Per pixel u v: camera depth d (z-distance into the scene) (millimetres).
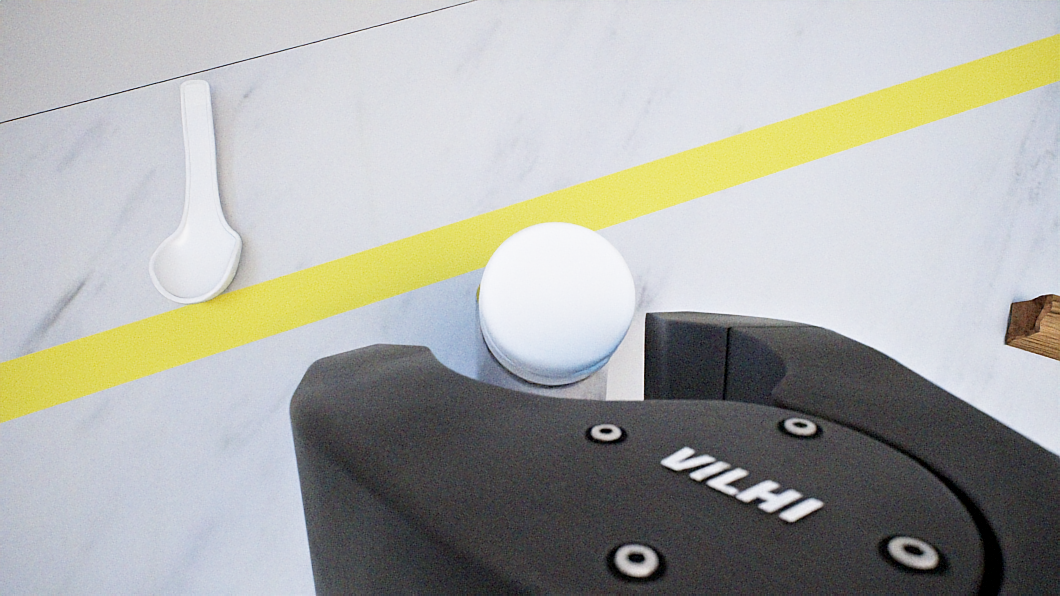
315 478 84
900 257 375
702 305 361
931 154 394
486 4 406
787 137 392
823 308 364
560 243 162
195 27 351
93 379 332
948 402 81
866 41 414
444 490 65
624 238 369
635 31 407
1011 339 360
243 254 355
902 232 379
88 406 329
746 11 415
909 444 71
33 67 340
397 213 366
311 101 382
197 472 323
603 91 394
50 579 307
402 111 383
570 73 396
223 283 327
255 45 378
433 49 396
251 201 363
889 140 395
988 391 356
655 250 368
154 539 314
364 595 77
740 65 404
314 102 382
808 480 65
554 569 53
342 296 351
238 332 343
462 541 57
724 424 77
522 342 155
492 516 60
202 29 354
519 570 53
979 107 405
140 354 337
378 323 348
